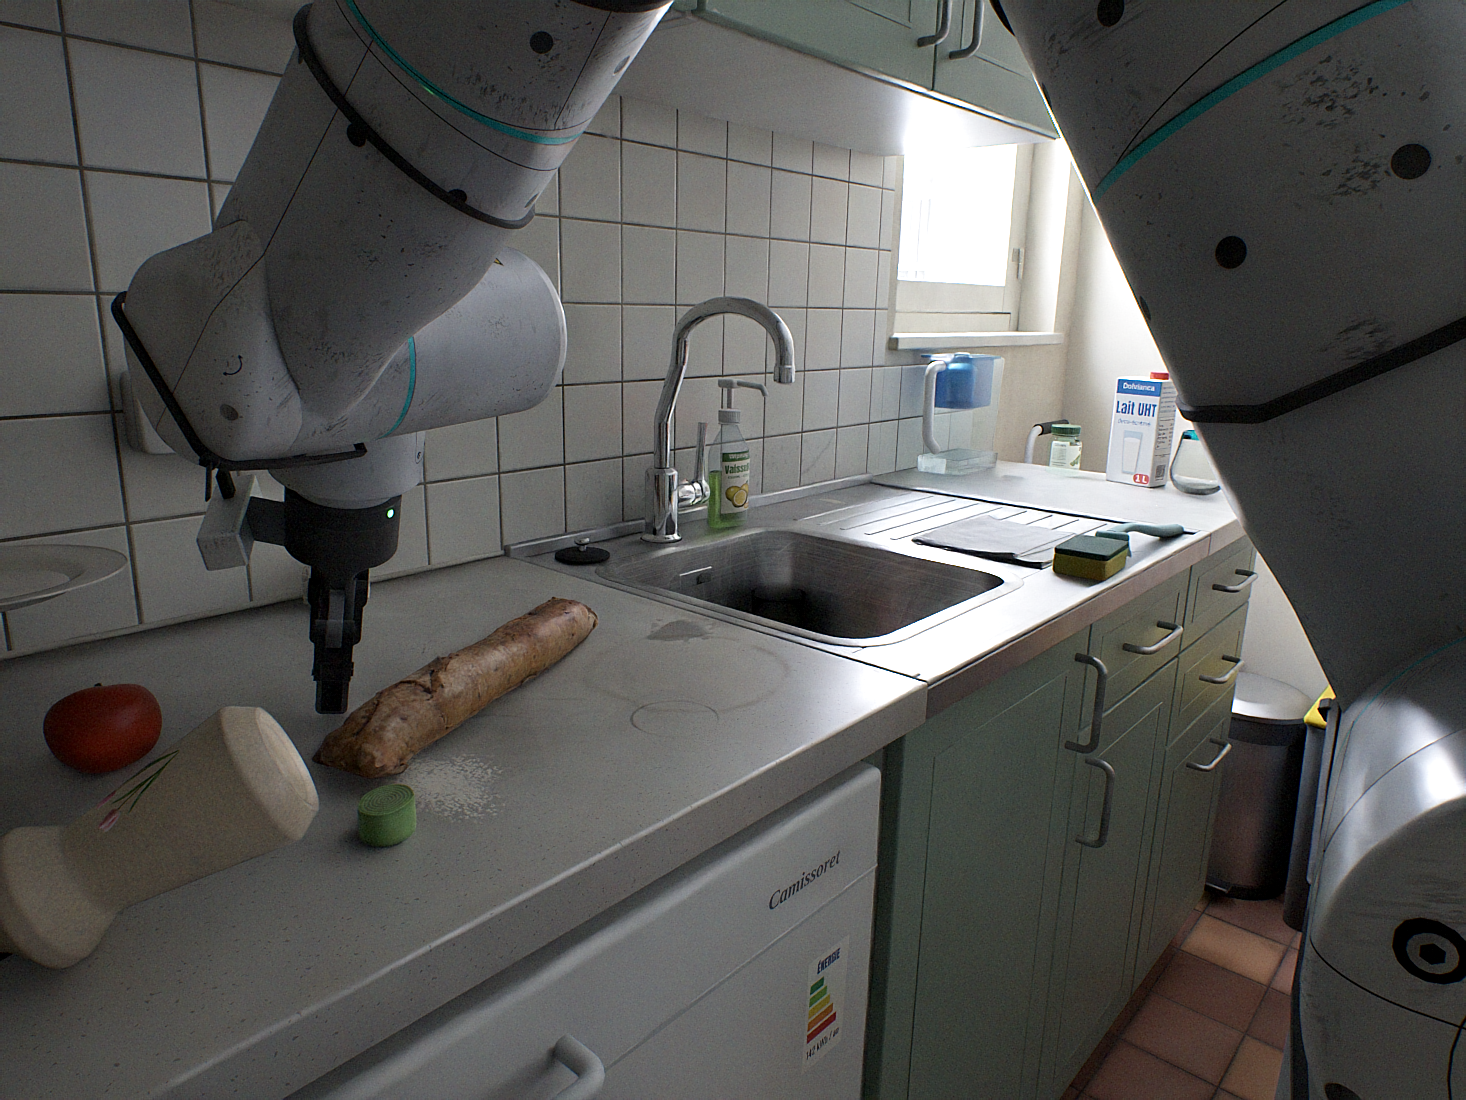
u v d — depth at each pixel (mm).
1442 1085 170
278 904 497
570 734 699
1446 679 223
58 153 787
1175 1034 1672
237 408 420
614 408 1286
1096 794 1274
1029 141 1462
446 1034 492
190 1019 417
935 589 1230
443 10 318
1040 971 1228
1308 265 231
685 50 979
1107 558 1146
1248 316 244
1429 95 219
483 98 338
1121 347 2291
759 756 672
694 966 637
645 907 597
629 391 1300
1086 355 2348
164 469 887
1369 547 247
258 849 453
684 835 601
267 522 649
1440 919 166
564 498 1248
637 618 959
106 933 471
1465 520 232
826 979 774
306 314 405
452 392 515
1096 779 1263
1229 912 2017
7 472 798
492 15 317
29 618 828
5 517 803
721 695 775
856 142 1503
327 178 365
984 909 1049
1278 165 231
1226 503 1613
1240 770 2008
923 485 1715
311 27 350
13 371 789
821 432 1646
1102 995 1469
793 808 717
